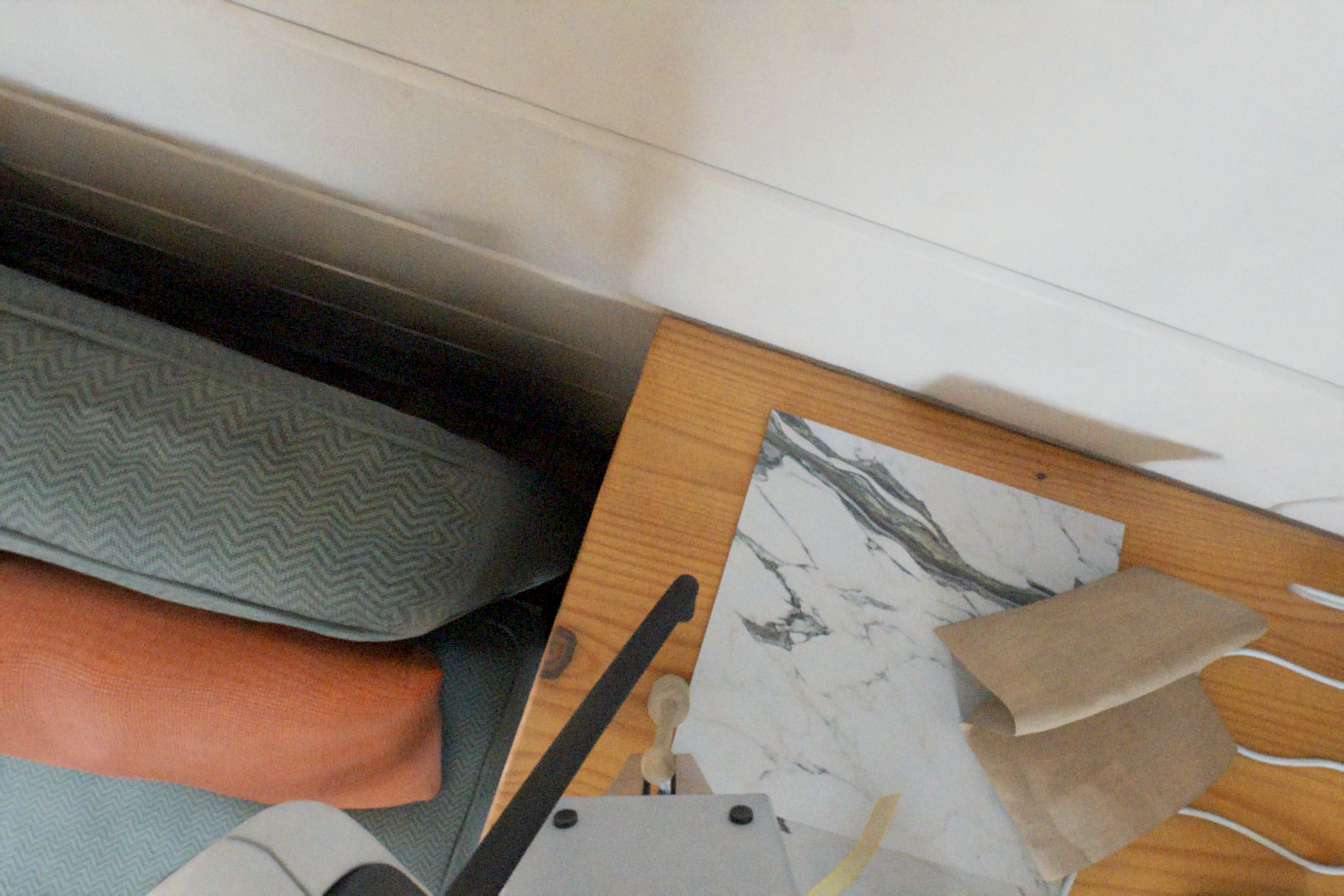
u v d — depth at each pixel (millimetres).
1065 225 176
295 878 57
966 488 342
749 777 305
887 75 145
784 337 327
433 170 263
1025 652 284
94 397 269
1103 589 312
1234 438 277
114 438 266
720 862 130
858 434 342
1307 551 358
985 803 314
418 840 608
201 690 320
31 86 306
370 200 317
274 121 263
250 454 270
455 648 644
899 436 344
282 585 266
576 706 303
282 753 347
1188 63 120
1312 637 350
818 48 143
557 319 420
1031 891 309
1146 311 204
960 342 269
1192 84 124
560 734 69
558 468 1110
